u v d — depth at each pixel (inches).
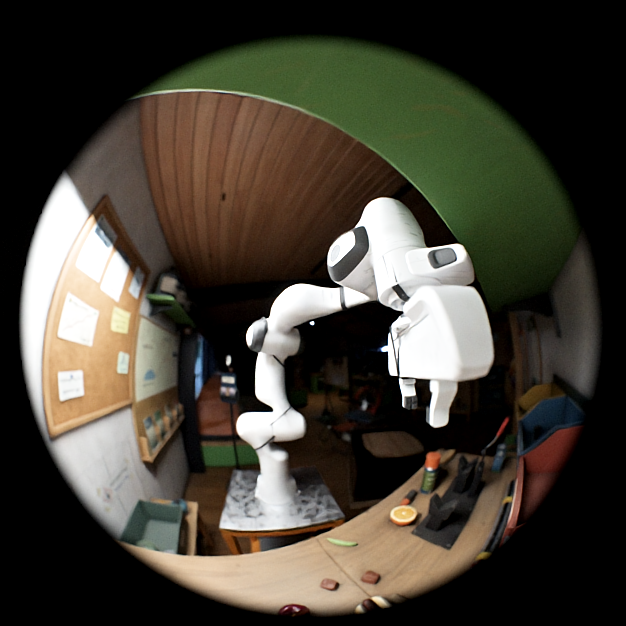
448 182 2.99
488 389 73.79
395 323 6.93
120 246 13.86
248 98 8.23
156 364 33.76
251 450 65.77
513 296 10.20
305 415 155.05
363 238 8.35
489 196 2.66
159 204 20.43
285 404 20.92
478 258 6.34
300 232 50.61
